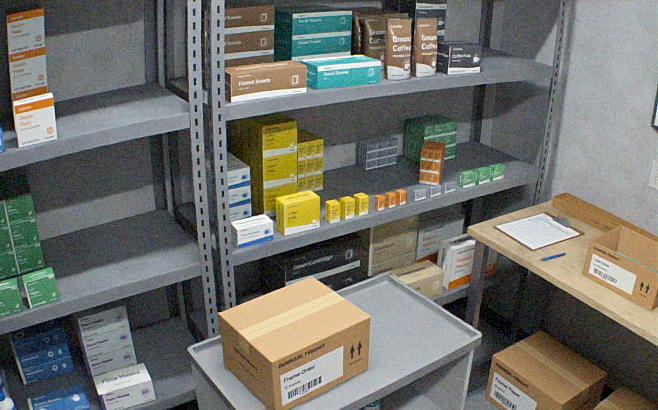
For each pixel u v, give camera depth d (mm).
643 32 2211
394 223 2539
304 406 1583
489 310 3378
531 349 2787
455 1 2575
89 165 1896
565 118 2658
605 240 2179
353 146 2567
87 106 1662
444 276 2638
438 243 2819
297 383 1551
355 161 2606
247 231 1897
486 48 2731
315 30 1944
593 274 2124
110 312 1915
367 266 2556
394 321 1955
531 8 2636
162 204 2125
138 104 1672
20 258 1651
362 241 2541
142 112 1598
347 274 2492
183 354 2135
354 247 2457
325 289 1761
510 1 2721
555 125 2715
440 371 2046
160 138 2004
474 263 2526
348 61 1907
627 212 2510
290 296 1718
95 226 1976
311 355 1549
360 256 2581
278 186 2080
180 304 2346
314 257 2351
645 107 2307
